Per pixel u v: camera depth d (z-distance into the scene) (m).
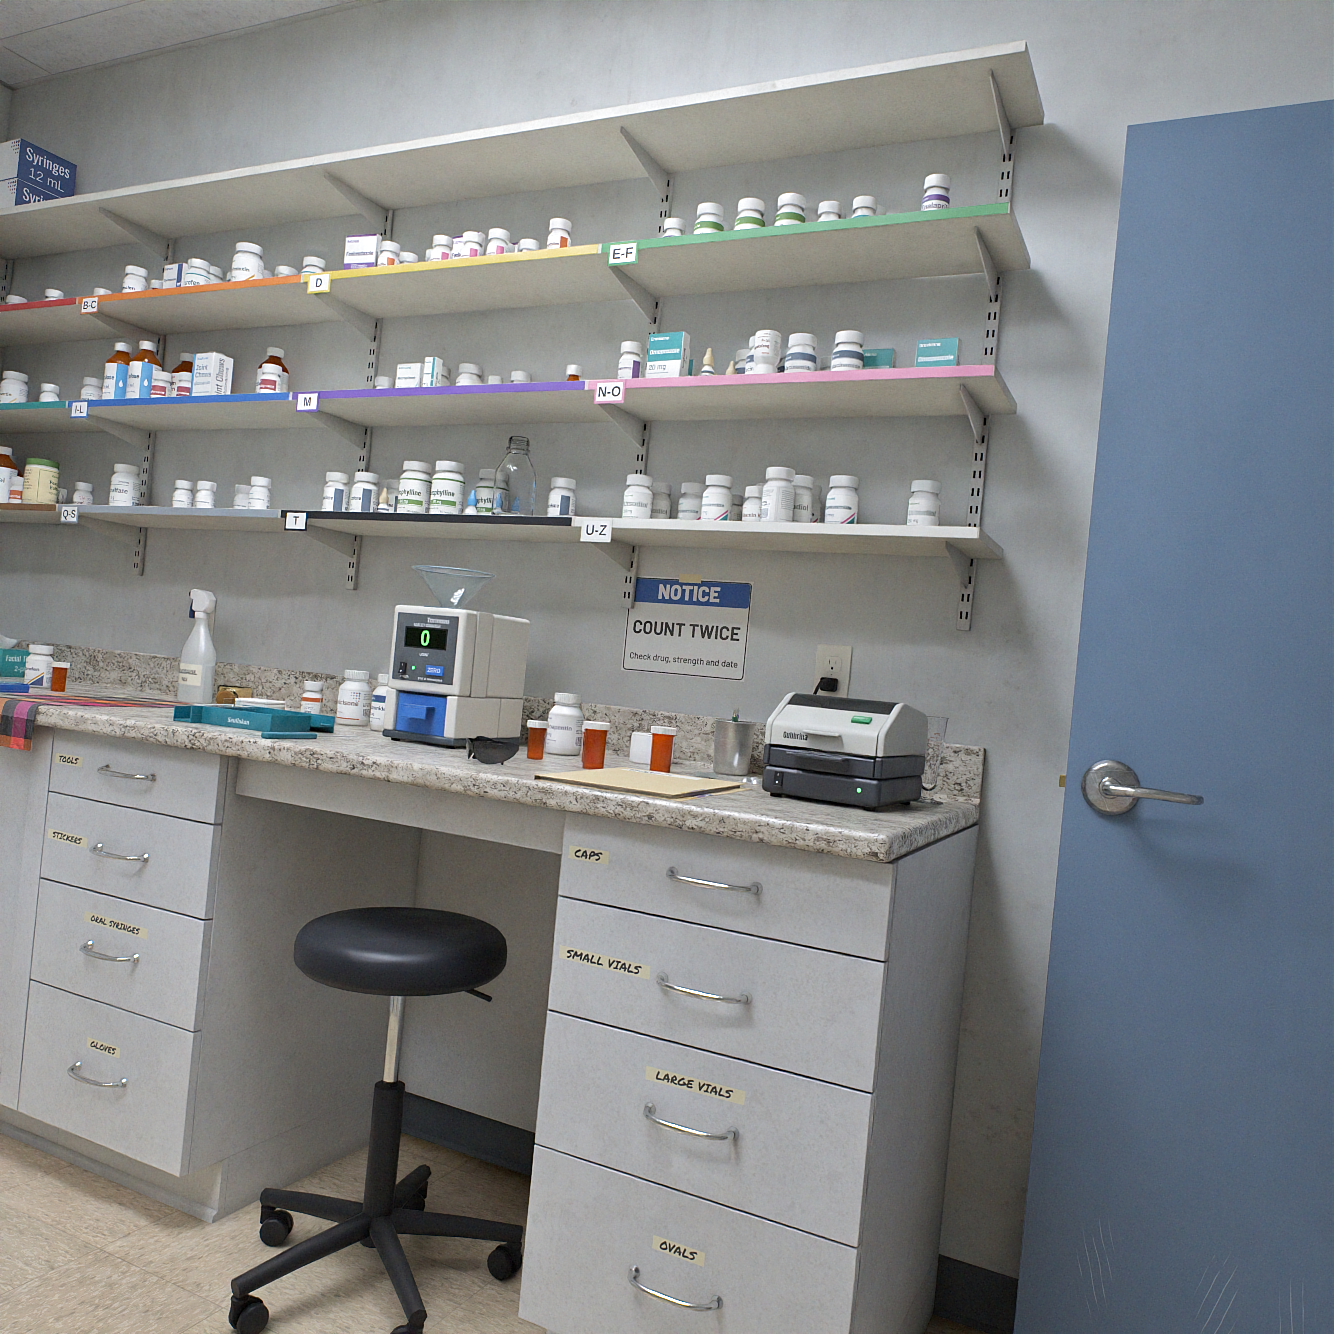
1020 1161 1.886
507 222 2.451
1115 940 1.670
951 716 1.971
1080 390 1.900
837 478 1.925
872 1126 1.413
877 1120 1.428
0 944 2.180
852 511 1.922
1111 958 1.671
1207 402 1.648
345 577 2.612
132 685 2.885
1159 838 1.650
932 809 1.739
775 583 2.131
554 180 2.340
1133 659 1.677
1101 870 1.683
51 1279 1.783
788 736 1.682
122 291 2.742
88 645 3.006
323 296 2.433
